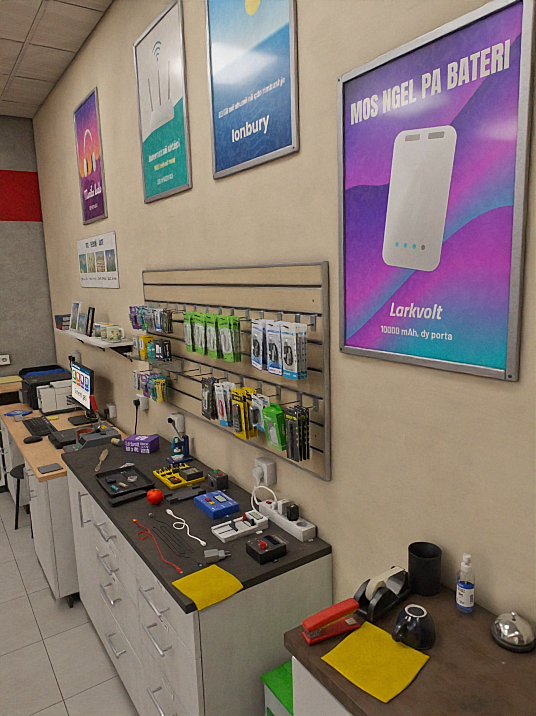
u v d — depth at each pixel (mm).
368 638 1111
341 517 1622
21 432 3434
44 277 4858
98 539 2257
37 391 3902
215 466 2338
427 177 1195
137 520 1896
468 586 1169
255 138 1754
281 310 1724
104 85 2957
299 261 1644
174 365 2437
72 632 2638
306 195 1576
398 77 1230
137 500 2064
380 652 1070
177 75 2176
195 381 2359
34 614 2790
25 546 3499
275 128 1655
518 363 1067
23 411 3910
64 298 4428
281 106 1615
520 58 987
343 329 1489
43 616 2770
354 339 1465
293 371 1548
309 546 1680
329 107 1447
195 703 1485
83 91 3296
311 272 1569
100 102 3049
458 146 1119
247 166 1802
